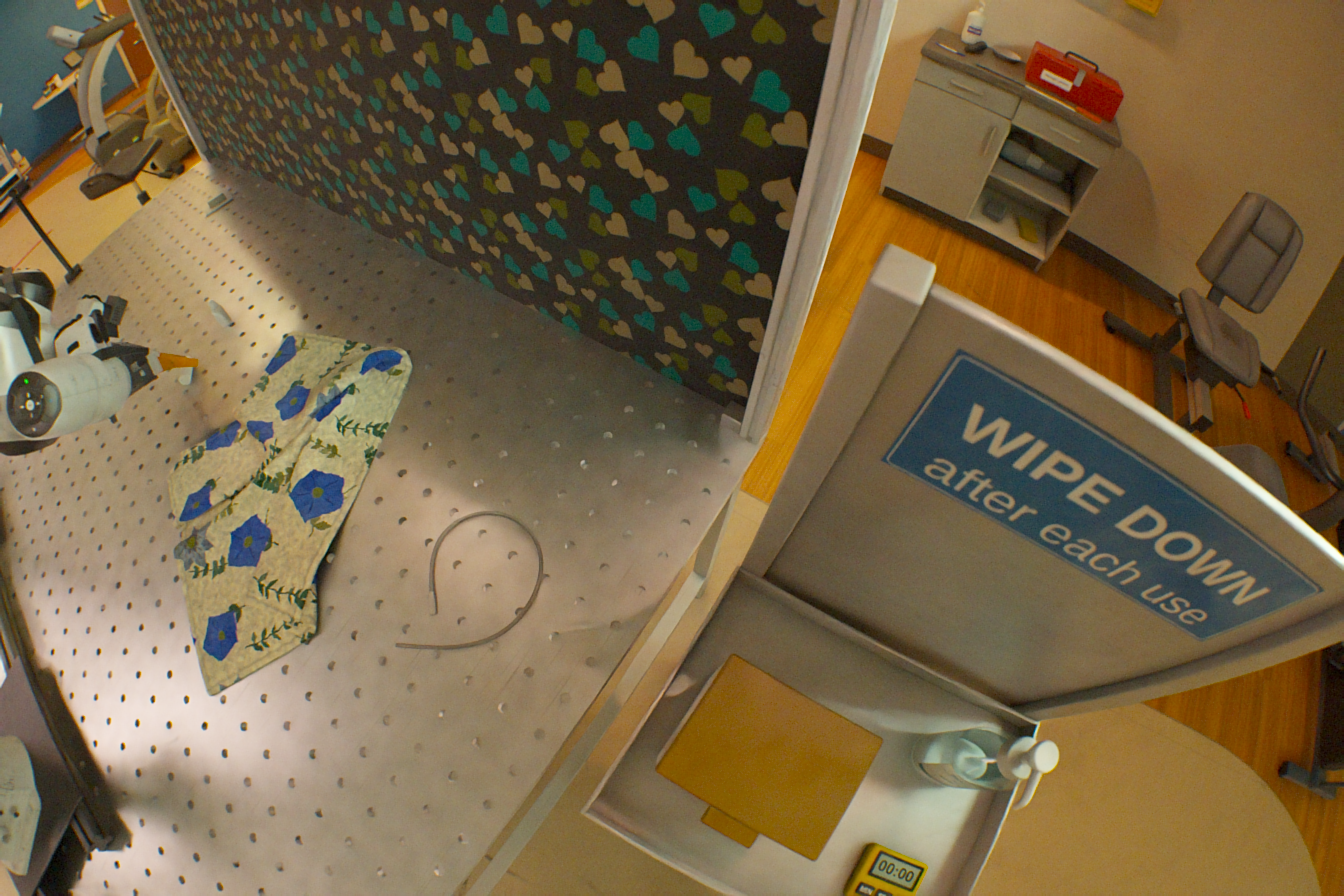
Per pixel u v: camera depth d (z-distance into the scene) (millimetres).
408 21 492
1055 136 1651
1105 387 181
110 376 445
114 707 468
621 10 381
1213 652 232
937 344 218
